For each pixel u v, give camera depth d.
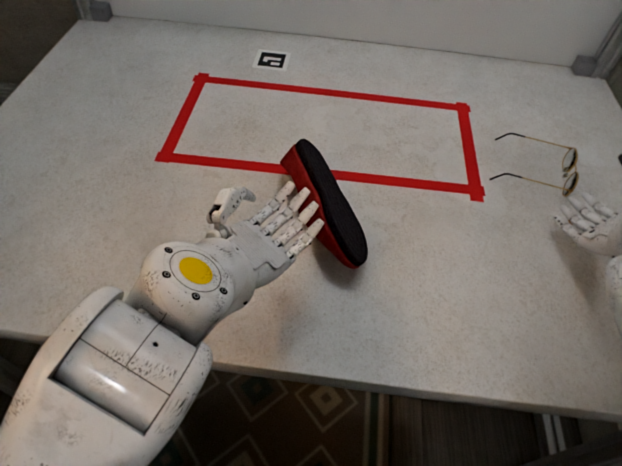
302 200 0.543
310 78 0.970
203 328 0.338
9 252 0.653
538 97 0.973
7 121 0.835
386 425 1.210
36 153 0.785
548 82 1.013
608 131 0.911
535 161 0.839
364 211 0.738
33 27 1.641
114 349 0.267
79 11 1.062
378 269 0.668
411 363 0.579
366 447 1.173
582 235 0.625
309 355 0.579
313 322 0.609
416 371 0.573
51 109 0.863
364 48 1.060
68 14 1.581
